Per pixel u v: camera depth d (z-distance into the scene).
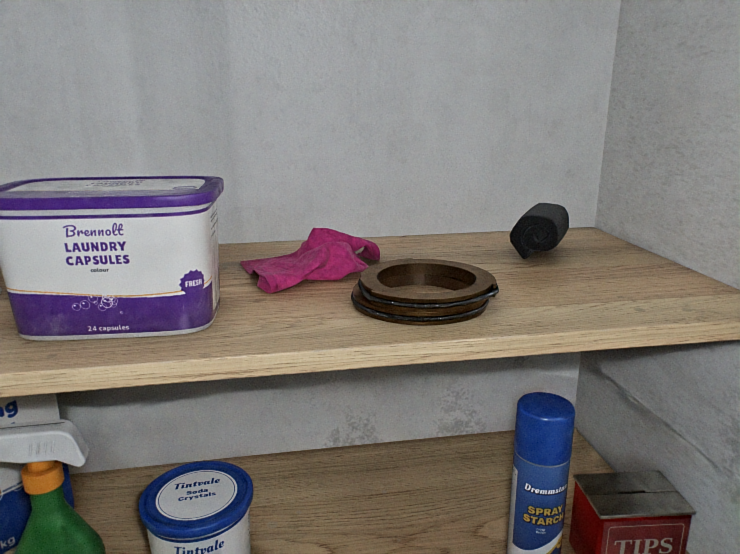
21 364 0.464
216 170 0.778
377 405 0.918
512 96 0.811
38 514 0.577
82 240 0.478
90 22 0.707
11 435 0.551
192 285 0.504
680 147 0.697
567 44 0.802
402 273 0.626
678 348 0.720
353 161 0.802
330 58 0.760
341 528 0.757
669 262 0.708
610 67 0.820
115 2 0.705
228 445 0.898
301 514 0.781
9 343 0.501
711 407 0.672
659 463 0.769
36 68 0.712
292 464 0.882
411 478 0.850
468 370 0.925
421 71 0.782
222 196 0.789
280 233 0.816
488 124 0.817
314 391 0.894
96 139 0.745
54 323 0.498
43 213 0.469
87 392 0.839
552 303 0.581
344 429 0.921
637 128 0.774
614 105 0.821
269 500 0.808
